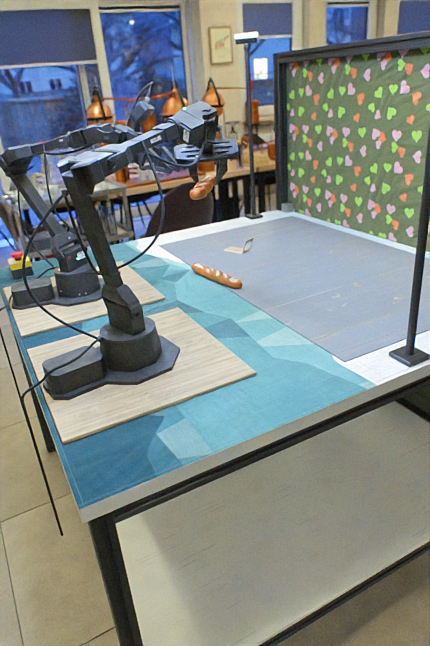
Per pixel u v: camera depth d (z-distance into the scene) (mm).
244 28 5621
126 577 861
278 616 1186
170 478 812
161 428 909
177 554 1363
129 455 850
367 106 1704
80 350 1073
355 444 1705
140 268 1714
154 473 806
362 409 1003
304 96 1976
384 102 1636
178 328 1254
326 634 1366
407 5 6559
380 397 1015
